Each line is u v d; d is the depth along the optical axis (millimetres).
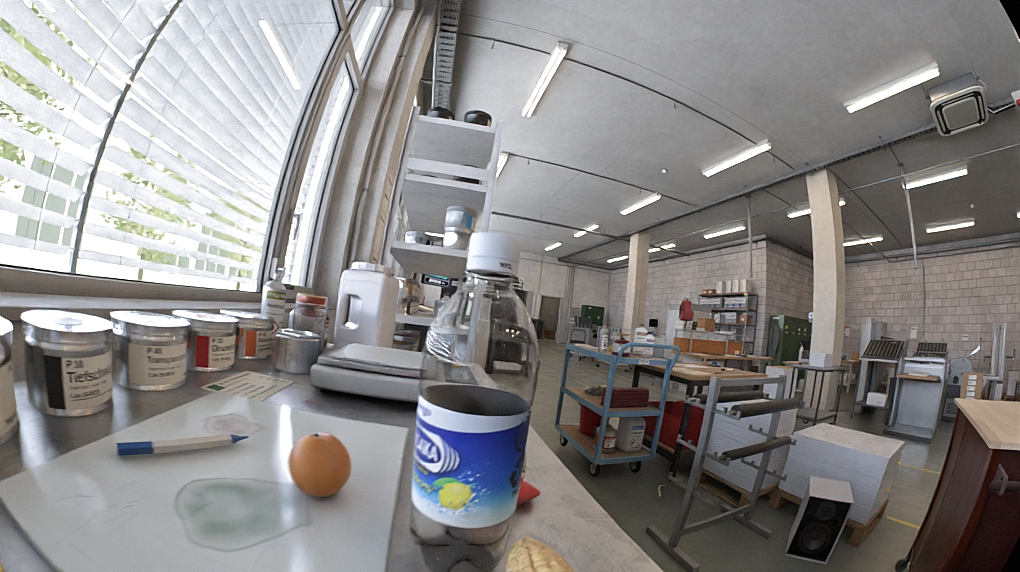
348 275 846
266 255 1352
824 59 1841
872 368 3108
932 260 3802
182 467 162
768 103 2929
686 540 1221
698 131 4053
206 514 130
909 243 4422
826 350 3466
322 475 192
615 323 15162
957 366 1558
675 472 1939
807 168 3761
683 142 4454
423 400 181
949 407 1549
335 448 211
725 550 1070
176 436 198
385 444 331
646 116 4053
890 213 3792
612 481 1972
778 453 1471
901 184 2830
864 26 1142
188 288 772
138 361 259
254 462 217
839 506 780
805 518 897
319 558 137
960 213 2131
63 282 280
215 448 211
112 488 93
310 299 709
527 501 265
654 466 2212
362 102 2145
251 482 188
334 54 1464
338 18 1363
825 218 3650
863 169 3135
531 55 3281
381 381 506
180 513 117
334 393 508
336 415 412
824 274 3661
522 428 180
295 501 186
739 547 1064
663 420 2236
